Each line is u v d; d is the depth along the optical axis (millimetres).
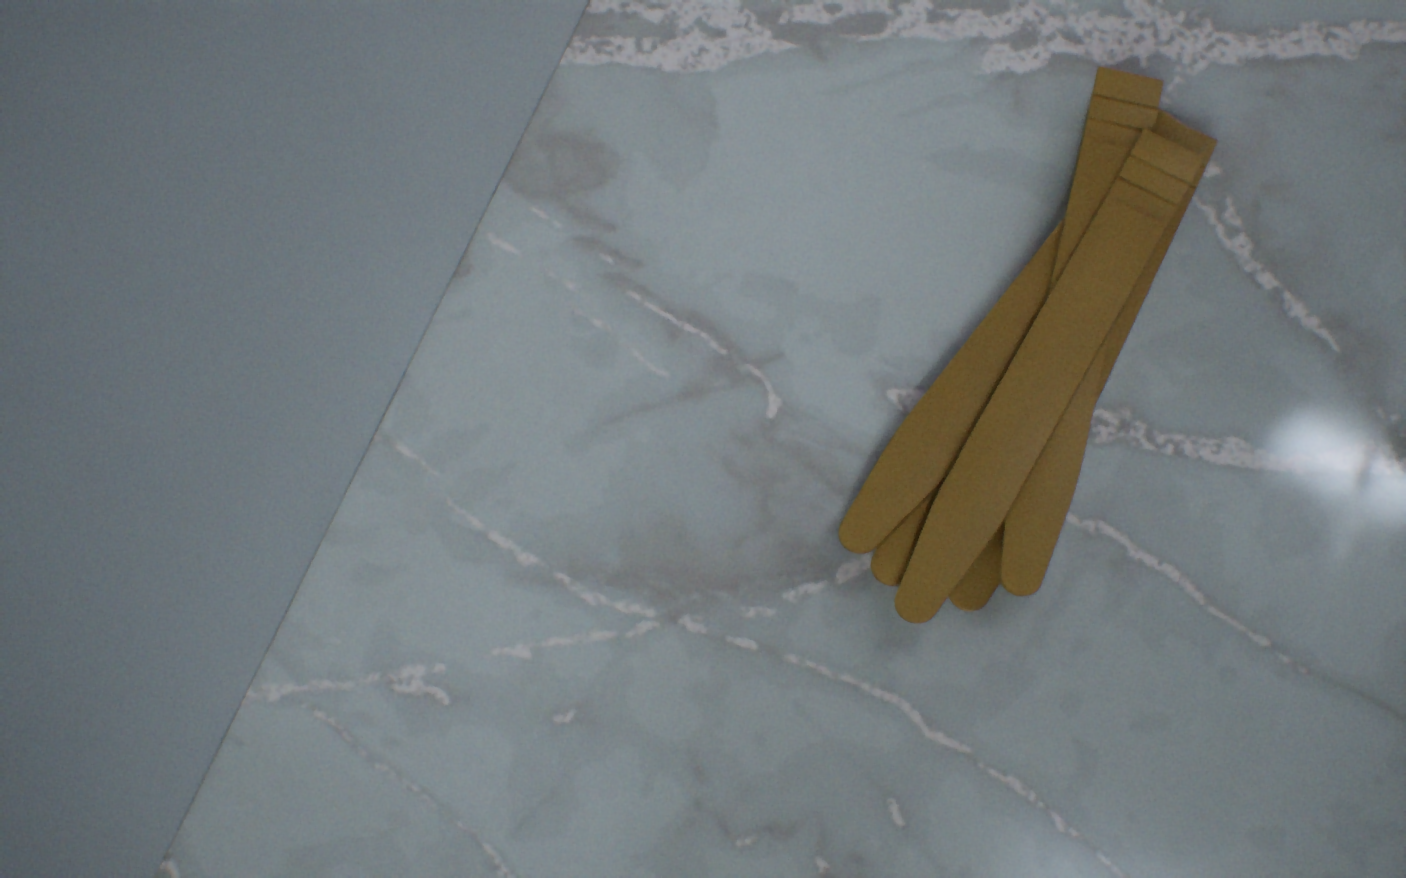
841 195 666
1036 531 624
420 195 599
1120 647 631
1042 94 676
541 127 669
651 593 632
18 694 473
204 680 583
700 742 621
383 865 609
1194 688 628
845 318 655
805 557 636
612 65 675
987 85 677
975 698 626
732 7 682
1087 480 644
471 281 656
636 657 627
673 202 664
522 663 625
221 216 478
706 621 630
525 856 611
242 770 615
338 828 612
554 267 657
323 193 530
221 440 528
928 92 676
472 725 620
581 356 650
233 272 496
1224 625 633
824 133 671
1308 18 686
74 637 490
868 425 647
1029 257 662
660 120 671
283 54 476
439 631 627
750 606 631
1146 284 654
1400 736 626
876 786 618
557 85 673
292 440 576
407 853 610
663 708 623
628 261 658
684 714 623
